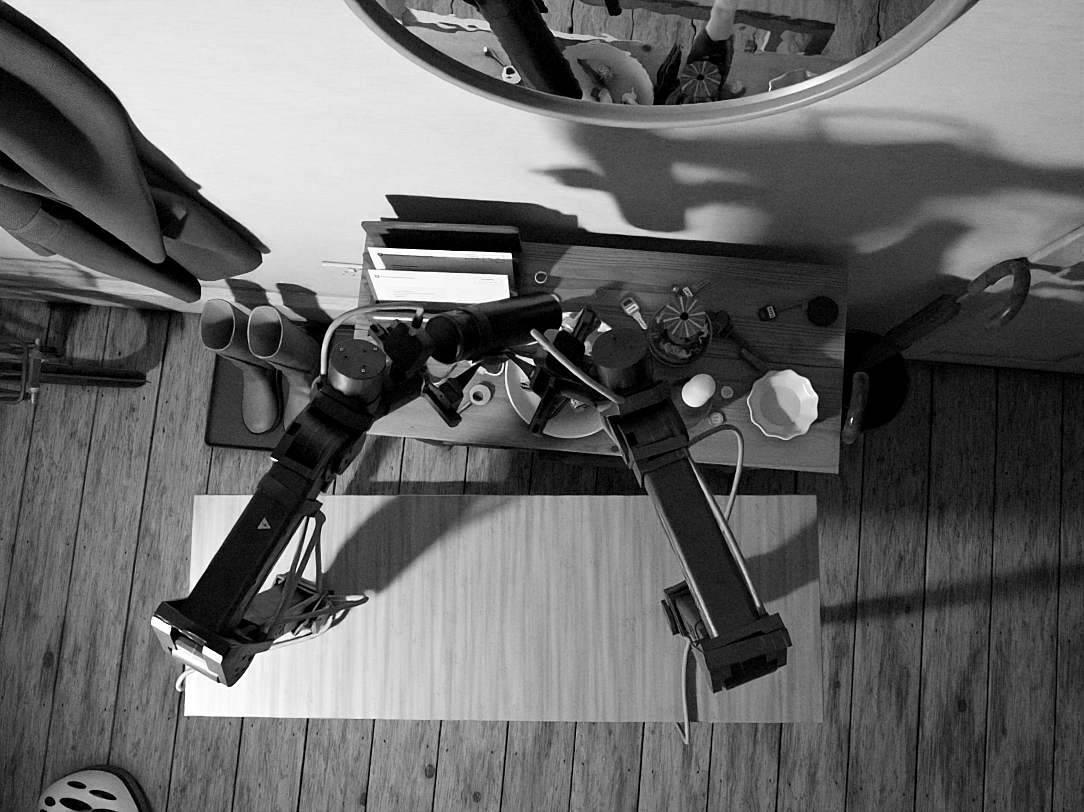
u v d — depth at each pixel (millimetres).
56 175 1042
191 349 2204
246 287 1988
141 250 1277
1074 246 1207
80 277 2009
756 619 831
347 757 2062
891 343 1593
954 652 2037
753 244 1378
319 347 2145
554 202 1274
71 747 2089
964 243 1282
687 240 1389
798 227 1283
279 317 1833
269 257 1713
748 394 1332
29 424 2196
